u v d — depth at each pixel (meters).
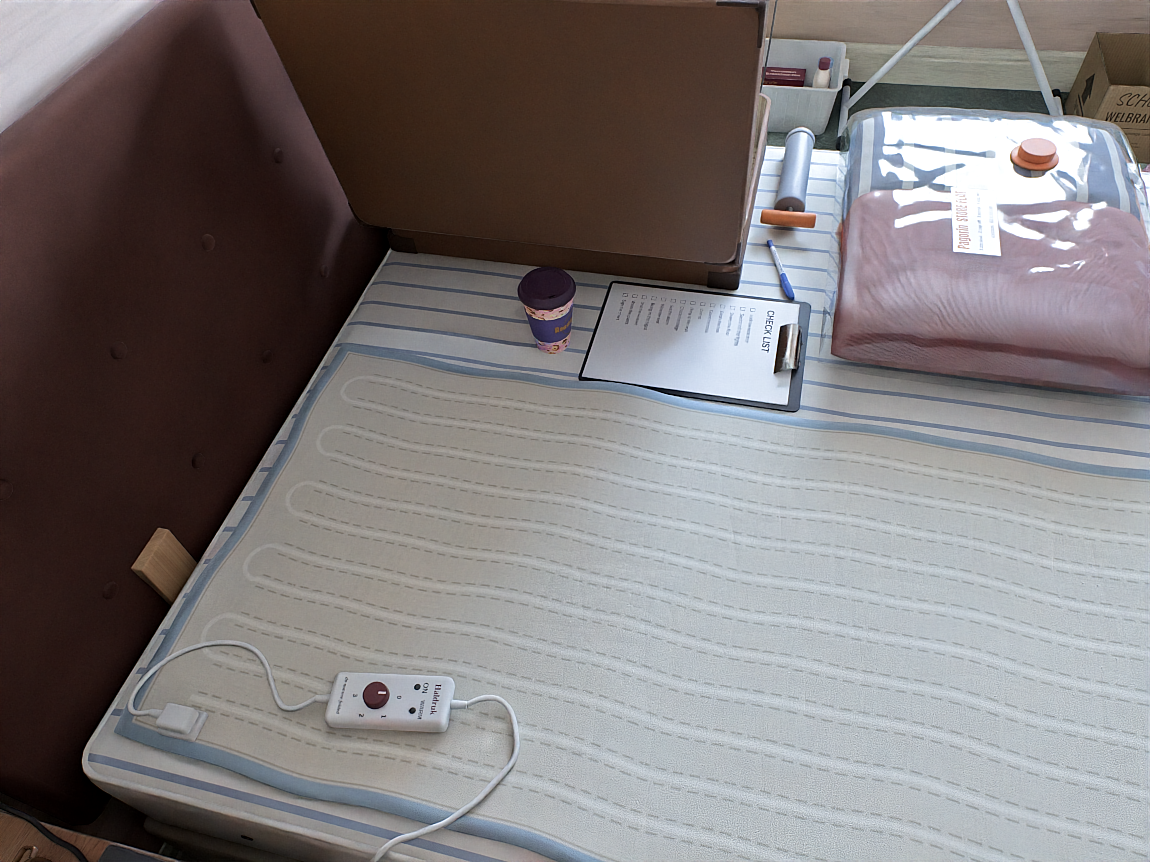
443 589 0.995
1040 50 2.551
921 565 0.975
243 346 1.127
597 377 1.198
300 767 0.872
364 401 1.198
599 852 0.802
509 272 1.369
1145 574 0.950
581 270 1.348
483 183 1.149
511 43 0.939
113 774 0.898
